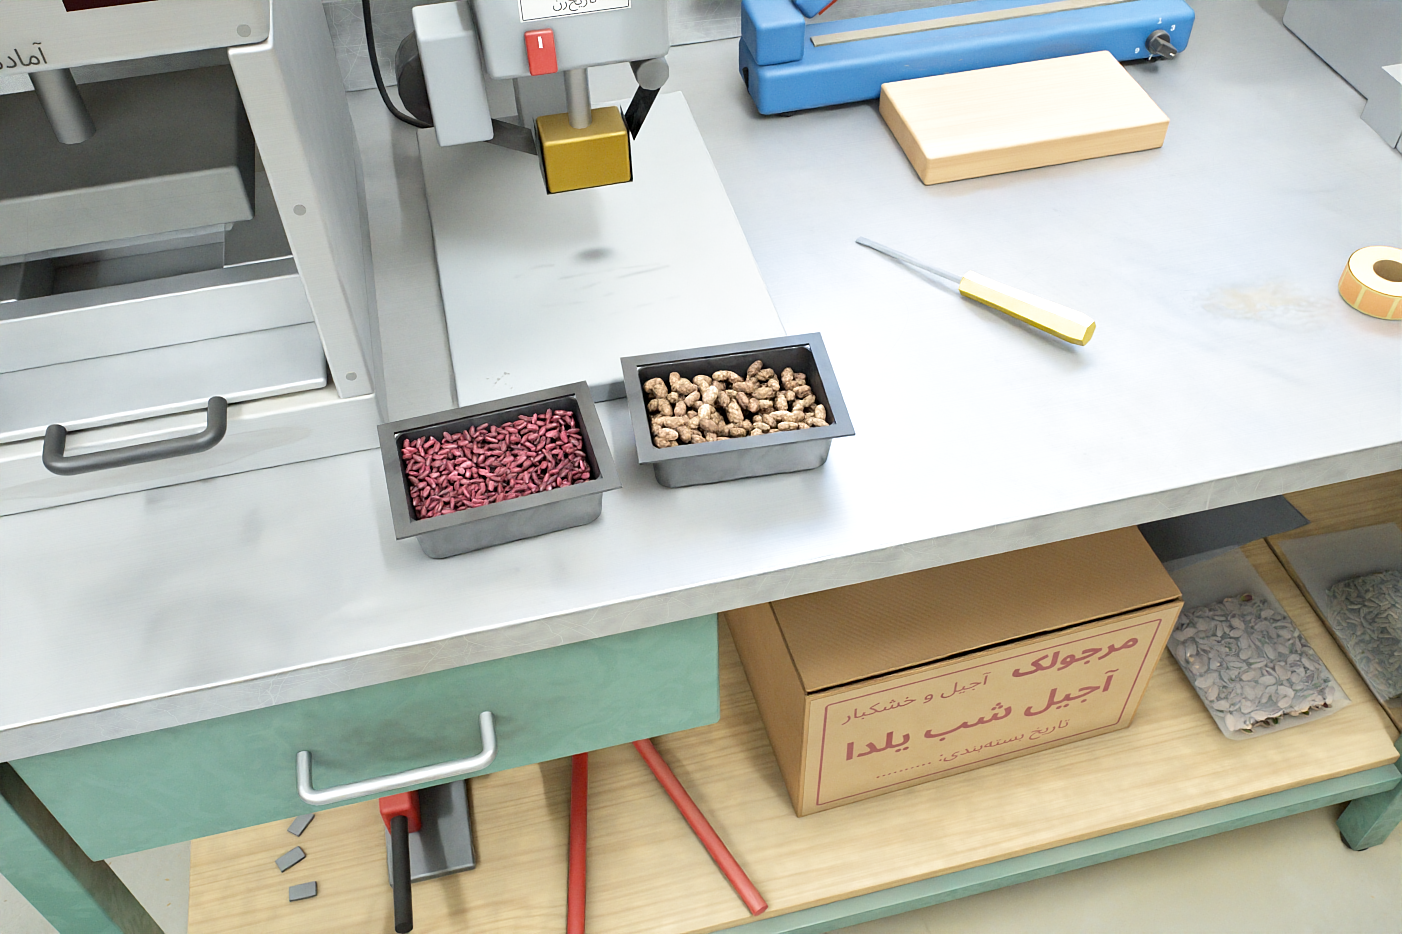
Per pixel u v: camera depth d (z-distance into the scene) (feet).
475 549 2.630
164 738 2.554
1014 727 4.443
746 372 2.868
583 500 2.604
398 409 2.934
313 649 2.481
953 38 3.713
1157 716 4.744
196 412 2.704
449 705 2.710
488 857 4.411
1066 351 3.027
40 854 2.843
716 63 3.957
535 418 2.726
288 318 2.812
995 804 4.512
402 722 2.713
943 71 3.732
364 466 2.813
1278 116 3.697
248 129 2.742
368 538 2.671
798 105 3.697
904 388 2.951
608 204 3.352
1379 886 4.959
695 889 4.319
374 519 2.707
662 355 2.824
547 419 2.742
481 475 2.679
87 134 2.592
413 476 2.621
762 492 2.739
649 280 3.134
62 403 2.674
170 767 2.630
